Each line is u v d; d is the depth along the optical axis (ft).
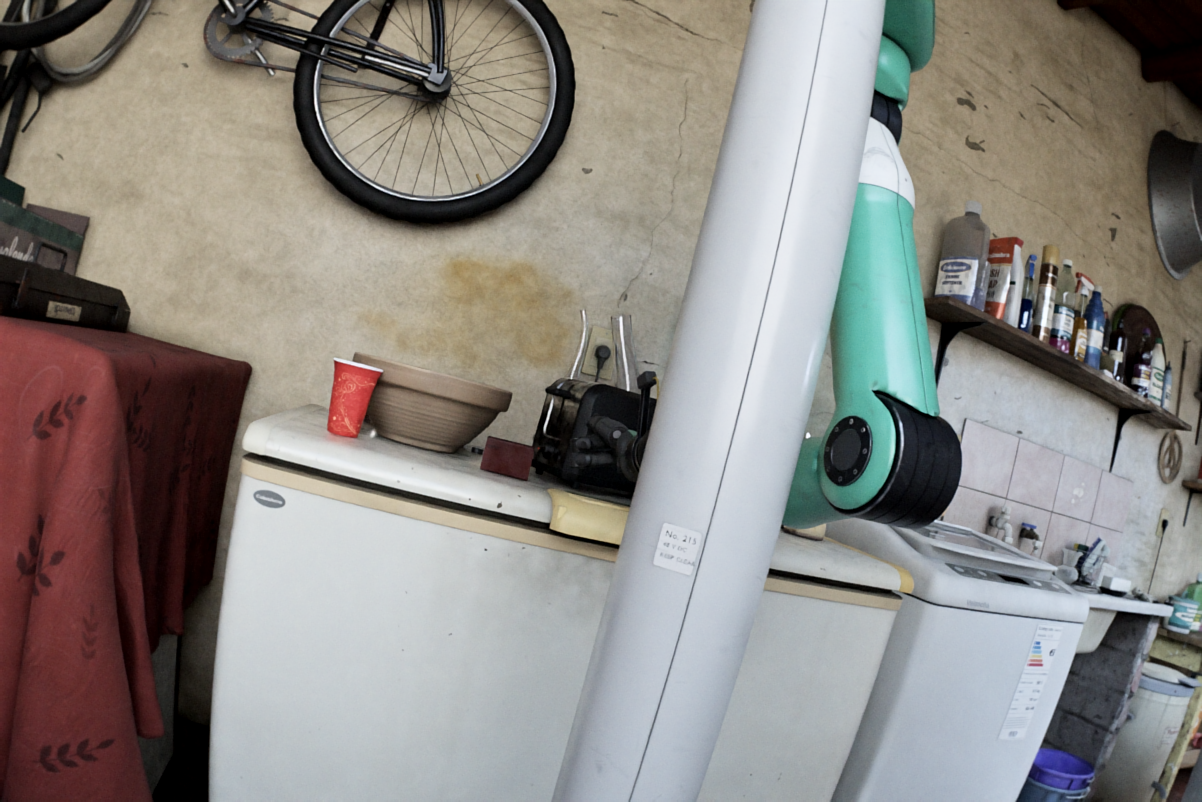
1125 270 7.665
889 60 2.359
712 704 1.774
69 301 3.432
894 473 1.795
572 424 3.985
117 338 3.689
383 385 3.757
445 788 3.314
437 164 5.506
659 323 6.056
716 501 1.735
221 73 4.959
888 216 2.151
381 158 5.387
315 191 5.269
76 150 4.634
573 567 3.421
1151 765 6.339
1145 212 7.799
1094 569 7.069
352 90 5.278
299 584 3.091
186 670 5.165
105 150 4.721
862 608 3.865
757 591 1.818
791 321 1.748
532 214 5.730
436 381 3.702
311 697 3.124
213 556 4.990
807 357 1.785
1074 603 4.523
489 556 3.315
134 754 2.309
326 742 3.149
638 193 5.945
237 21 4.356
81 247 4.737
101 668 2.173
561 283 5.825
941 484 1.852
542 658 3.407
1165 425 7.648
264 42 5.034
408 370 3.683
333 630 3.141
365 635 3.182
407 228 5.481
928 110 6.685
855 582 3.820
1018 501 7.210
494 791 3.381
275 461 3.085
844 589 3.820
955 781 4.319
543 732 3.430
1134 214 7.717
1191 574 8.605
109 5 4.562
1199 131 8.288
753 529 1.760
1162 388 7.320
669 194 6.014
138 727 2.591
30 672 1.982
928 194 6.715
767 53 1.803
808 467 2.120
